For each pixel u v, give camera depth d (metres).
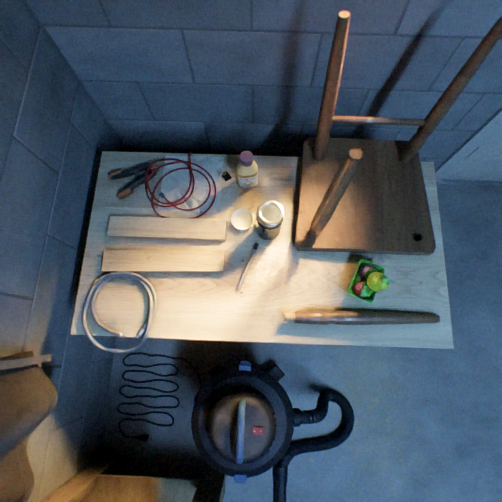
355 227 0.956
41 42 0.922
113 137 1.389
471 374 1.455
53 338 1.026
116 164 1.045
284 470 1.314
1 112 0.790
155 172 1.021
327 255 0.970
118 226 0.973
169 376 1.453
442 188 1.681
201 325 0.920
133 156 1.052
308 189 0.986
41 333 0.968
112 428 1.400
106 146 1.330
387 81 1.068
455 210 1.651
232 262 0.965
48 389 0.864
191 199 1.013
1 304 0.812
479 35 0.898
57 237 1.029
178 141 1.443
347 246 0.942
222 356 1.475
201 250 0.974
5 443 0.732
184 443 1.386
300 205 0.973
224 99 1.178
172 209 1.005
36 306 0.942
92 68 1.059
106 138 1.327
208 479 1.181
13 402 0.746
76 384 1.168
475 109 1.177
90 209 1.224
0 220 0.799
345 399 1.391
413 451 1.378
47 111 0.957
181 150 1.512
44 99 0.942
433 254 0.971
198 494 1.065
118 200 1.014
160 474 1.356
